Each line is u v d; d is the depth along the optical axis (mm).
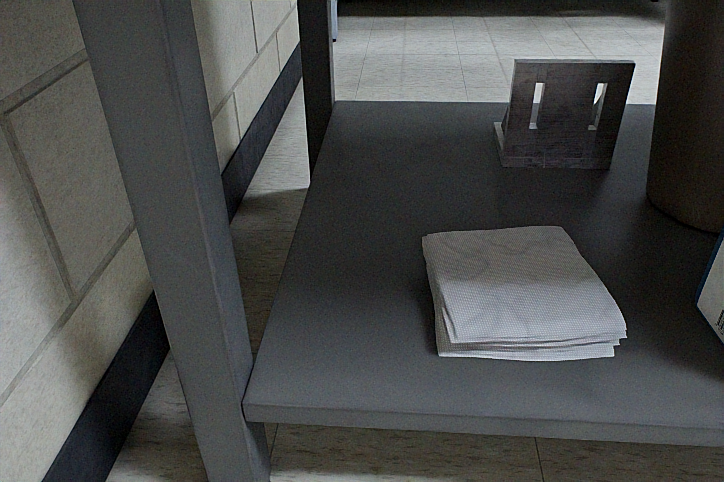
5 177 474
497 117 996
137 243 713
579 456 658
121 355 670
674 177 693
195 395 496
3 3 465
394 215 741
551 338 517
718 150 637
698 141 647
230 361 469
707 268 564
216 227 418
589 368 522
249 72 1189
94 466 618
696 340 548
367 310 592
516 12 2341
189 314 442
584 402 491
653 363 525
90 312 611
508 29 2135
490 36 2063
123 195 673
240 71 1126
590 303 547
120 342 677
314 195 787
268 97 1336
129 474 649
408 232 708
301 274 643
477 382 511
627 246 676
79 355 592
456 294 561
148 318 739
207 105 392
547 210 744
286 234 1042
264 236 1038
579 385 506
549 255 610
